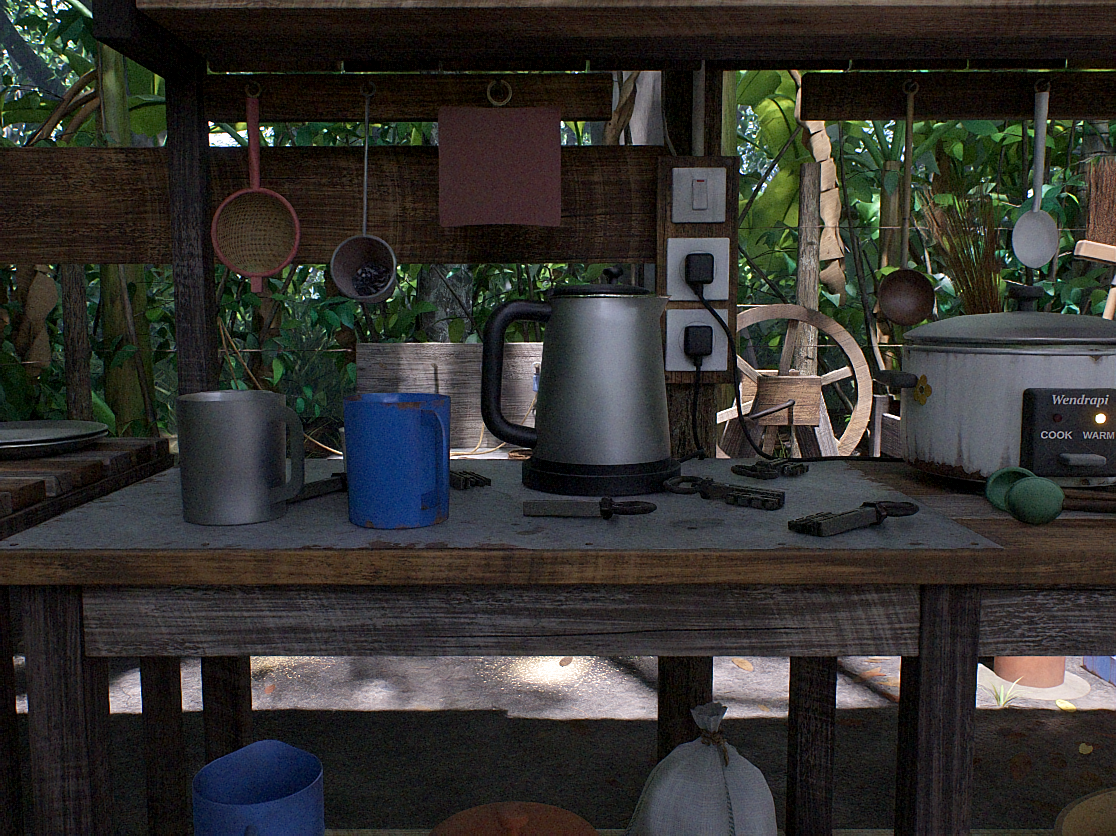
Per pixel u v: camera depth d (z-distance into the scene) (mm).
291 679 2684
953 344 1062
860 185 4130
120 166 1361
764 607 850
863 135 4576
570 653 856
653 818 1109
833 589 848
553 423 1073
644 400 1064
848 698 2546
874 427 3362
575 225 1366
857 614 850
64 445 1135
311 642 856
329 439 4926
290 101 1243
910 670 874
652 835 1109
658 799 1112
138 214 1368
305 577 820
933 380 1074
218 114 1245
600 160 1356
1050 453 987
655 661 2814
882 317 4465
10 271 4141
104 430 1230
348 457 910
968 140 5175
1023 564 816
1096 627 851
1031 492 898
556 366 1073
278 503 942
